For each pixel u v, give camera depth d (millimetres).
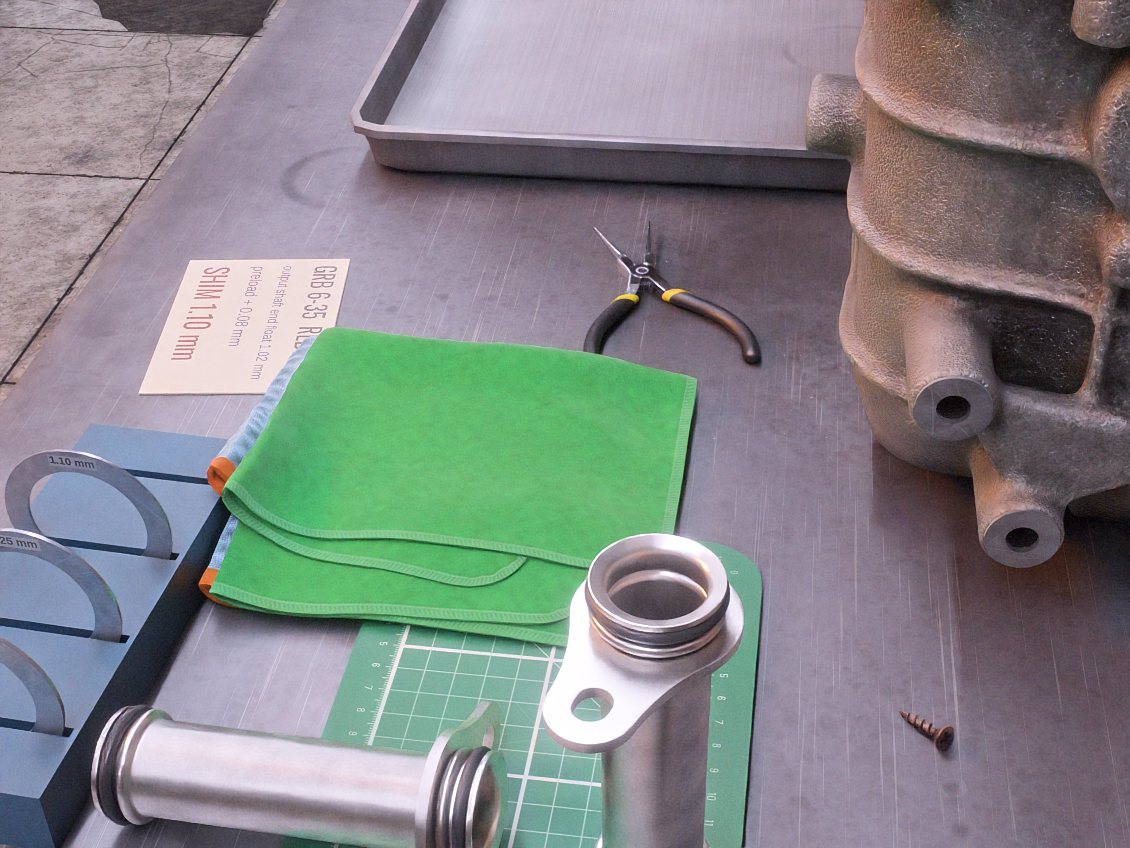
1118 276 474
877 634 539
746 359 665
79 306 715
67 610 522
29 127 2897
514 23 948
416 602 541
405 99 863
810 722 508
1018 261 505
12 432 641
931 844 469
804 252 738
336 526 568
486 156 790
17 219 2627
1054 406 507
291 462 586
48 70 3094
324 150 831
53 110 2952
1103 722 505
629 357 673
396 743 500
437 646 534
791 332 686
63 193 2695
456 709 511
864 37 538
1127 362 507
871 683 521
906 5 482
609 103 859
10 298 2431
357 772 447
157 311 710
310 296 715
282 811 450
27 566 539
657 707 373
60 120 2918
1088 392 510
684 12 955
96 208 2650
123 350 686
